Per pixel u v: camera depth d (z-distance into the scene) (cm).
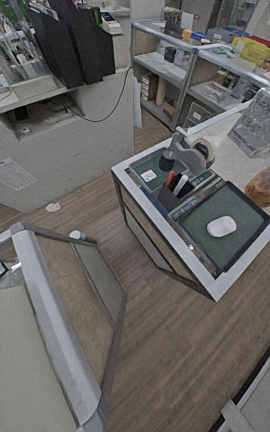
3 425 14.8
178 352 93.3
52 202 141.1
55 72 73.2
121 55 80.5
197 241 35.2
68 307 36.7
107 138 121.2
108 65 76.9
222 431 71.0
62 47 57.6
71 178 133.3
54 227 129.5
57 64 61.9
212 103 130.9
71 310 37.0
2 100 66.1
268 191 37.5
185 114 180.7
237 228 39.3
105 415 24.0
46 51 65.1
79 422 23.1
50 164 106.7
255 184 40.4
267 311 105.8
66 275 46.0
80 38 57.8
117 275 113.9
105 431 74.6
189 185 35.1
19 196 111.9
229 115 66.6
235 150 54.7
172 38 125.3
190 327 100.0
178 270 52.0
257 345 95.9
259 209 40.8
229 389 84.9
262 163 52.2
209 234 38.2
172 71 153.3
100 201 143.9
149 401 81.6
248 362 91.5
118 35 72.7
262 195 39.3
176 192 35.9
